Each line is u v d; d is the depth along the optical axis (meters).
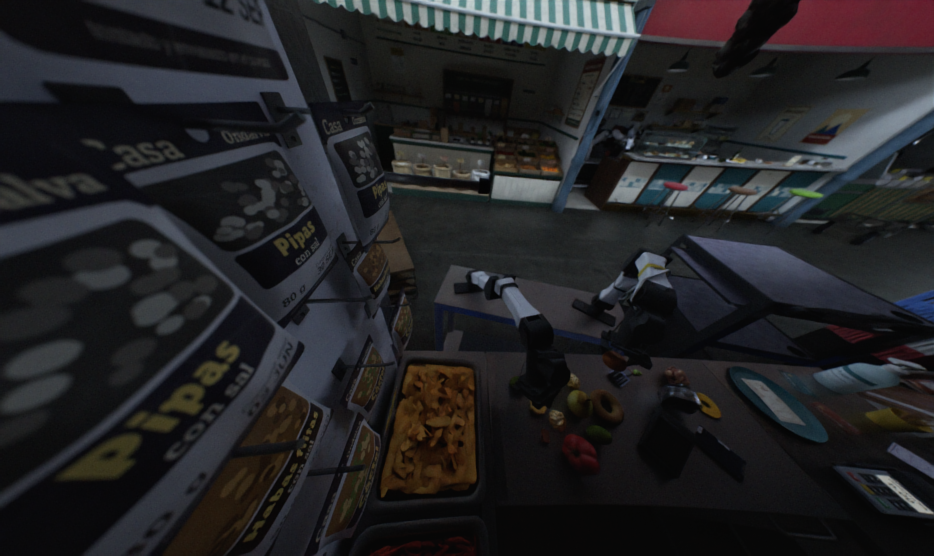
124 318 0.072
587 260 2.968
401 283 2.043
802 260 1.384
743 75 5.071
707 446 0.690
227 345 0.095
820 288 1.167
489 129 5.480
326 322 0.287
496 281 0.700
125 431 0.070
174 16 0.084
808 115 4.475
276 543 0.245
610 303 0.934
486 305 1.033
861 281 3.235
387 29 4.324
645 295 0.558
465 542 0.459
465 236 3.123
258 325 0.112
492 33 2.358
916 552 0.611
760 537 0.871
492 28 2.336
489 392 0.729
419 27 4.313
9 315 0.059
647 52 4.701
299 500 0.272
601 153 5.450
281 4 0.229
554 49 4.582
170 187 0.107
